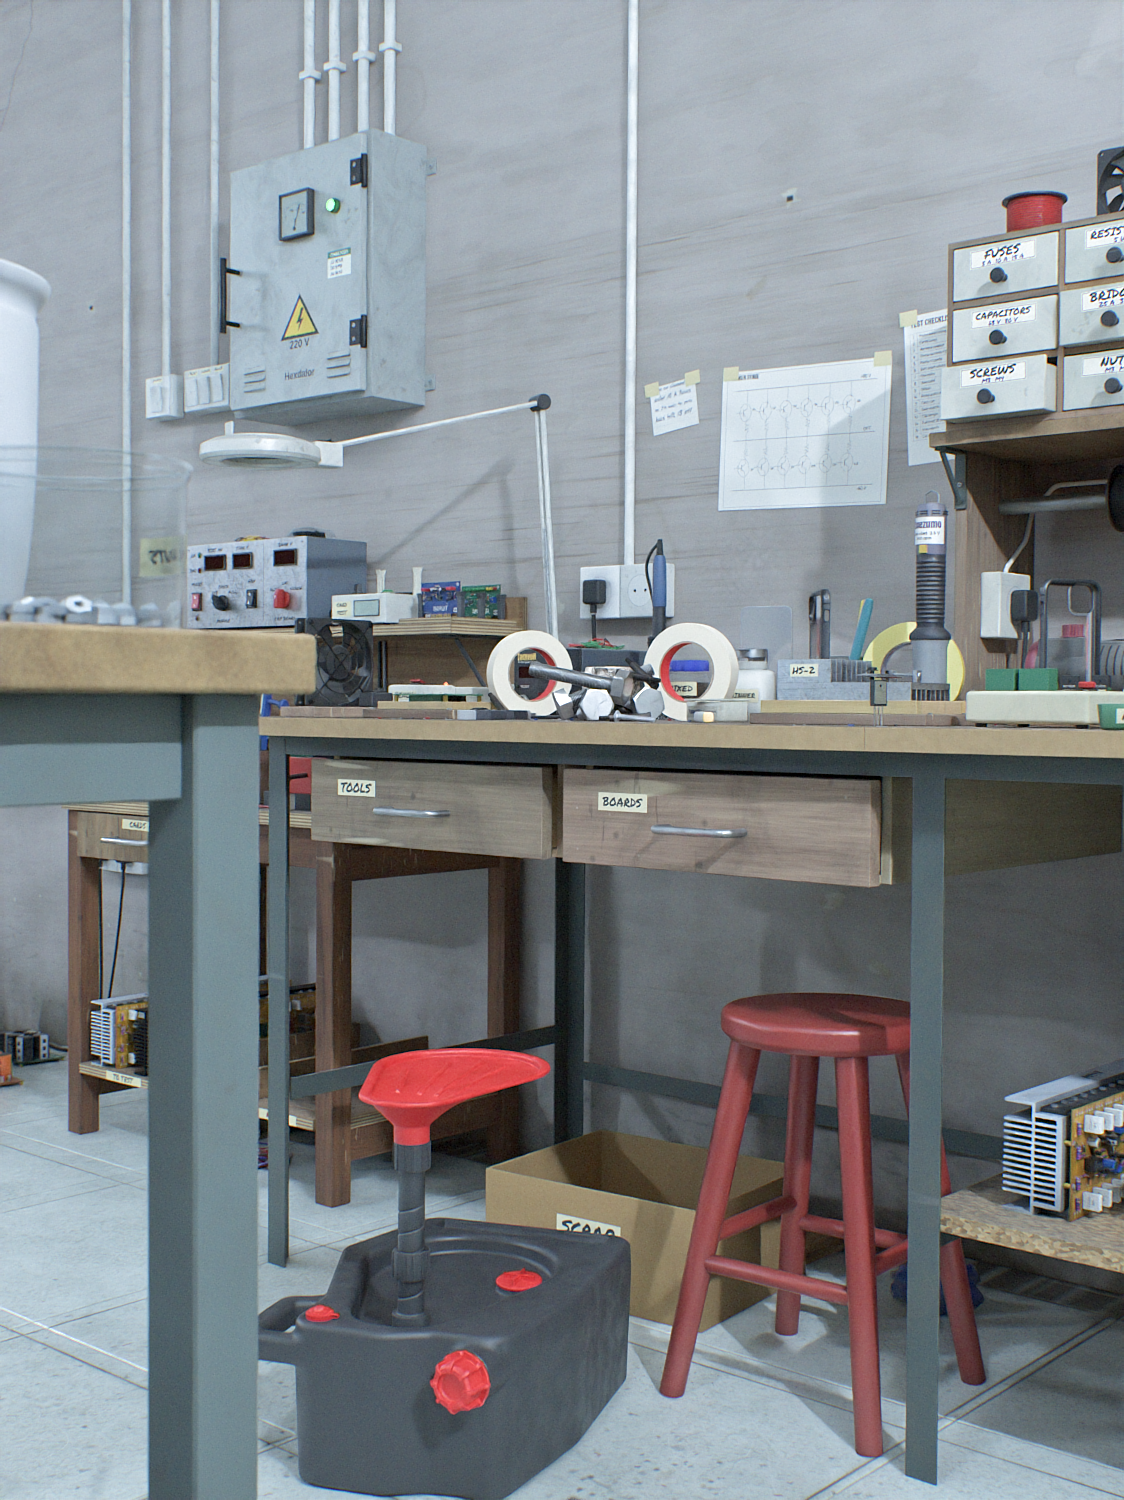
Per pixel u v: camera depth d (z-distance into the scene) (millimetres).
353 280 3186
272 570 3290
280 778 2495
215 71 3657
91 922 3272
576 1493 1799
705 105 2853
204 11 3706
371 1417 1779
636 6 2925
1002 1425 1976
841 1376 2117
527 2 3104
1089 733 1631
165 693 790
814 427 2724
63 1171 3015
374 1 3363
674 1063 2927
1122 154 2182
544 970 3115
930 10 2582
